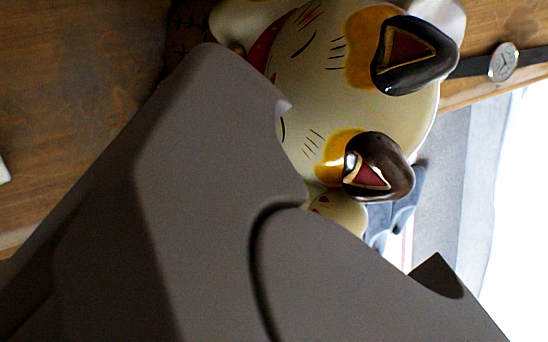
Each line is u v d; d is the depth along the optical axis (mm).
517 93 1578
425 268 128
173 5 336
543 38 541
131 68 337
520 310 1774
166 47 336
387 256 2012
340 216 249
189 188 52
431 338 71
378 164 231
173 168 52
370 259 75
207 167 58
